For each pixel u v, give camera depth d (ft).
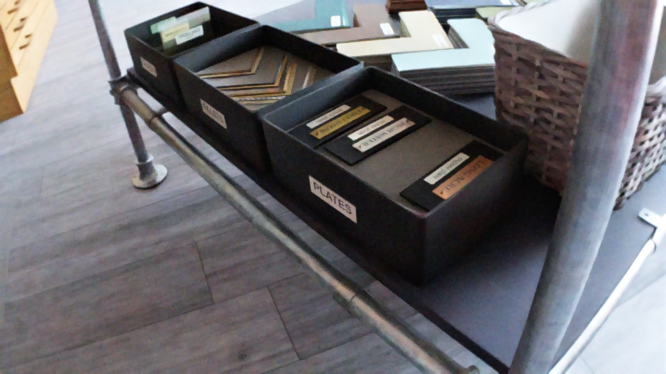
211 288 2.718
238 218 3.152
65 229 3.192
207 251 2.944
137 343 2.441
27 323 2.549
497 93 1.841
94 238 3.100
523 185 1.870
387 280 1.597
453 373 1.358
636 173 1.626
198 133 2.415
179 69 2.284
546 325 0.907
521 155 1.599
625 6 0.517
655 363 2.048
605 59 0.578
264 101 2.097
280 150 1.801
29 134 4.341
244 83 2.268
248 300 2.637
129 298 2.686
